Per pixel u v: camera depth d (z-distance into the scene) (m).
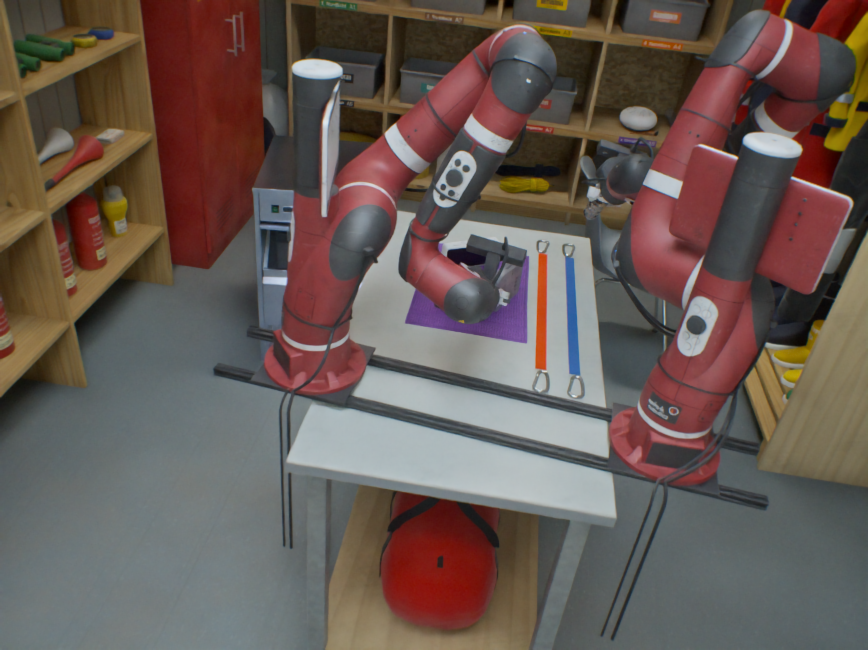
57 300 2.527
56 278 2.476
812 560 2.361
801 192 1.091
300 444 1.376
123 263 2.924
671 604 2.176
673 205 1.324
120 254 2.979
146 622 1.983
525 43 1.201
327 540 1.513
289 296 1.404
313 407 1.465
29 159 2.241
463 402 1.518
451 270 1.383
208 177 3.291
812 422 2.543
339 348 1.466
